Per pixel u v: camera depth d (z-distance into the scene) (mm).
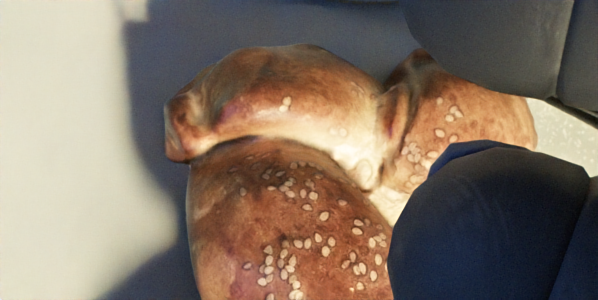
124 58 402
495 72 97
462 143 114
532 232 101
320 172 349
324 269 334
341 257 336
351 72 375
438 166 114
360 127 366
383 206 371
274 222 340
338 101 362
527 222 101
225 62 366
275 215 341
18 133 389
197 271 349
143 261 395
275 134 360
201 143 361
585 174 107
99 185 394
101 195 394
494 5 92
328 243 336
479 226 102
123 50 402
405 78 382
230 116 356
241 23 414
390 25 430
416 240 105
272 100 354
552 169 106
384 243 343
